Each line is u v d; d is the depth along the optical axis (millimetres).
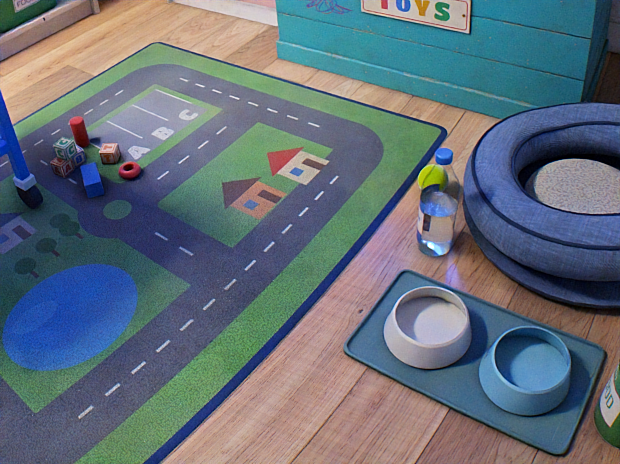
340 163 1326
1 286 1160
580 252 776
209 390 868
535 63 1220
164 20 2242
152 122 1634
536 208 881
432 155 1279
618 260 736
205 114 1622
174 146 1516
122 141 1577
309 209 1213
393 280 986
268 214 1226
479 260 980
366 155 1330
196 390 872
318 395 822
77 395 897
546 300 854
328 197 1233
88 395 894
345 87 1612
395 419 748
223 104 1650
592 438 611
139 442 799
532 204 895
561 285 841
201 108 1653
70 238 1268
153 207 1317
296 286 1034
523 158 1060
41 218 1344
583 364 719
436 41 1404
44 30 2288
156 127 1609
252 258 1122
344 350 880
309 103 1571
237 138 1496
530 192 1011
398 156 1300
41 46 2230
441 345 795
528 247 847
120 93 1808
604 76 1364
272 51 1878
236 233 1194
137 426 827
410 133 1364
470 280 946
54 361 970
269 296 1026
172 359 938
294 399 825
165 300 1065
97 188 1380
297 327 954
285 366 886
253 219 1222
